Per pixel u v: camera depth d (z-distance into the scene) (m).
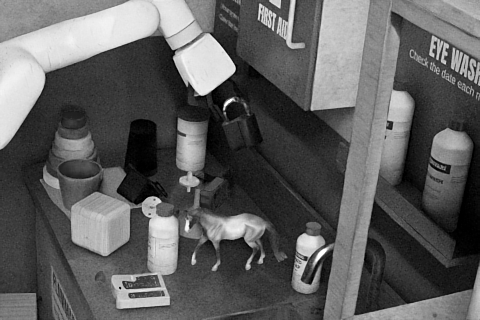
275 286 1.917
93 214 1.925
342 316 1.027
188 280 1.908
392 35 0.885
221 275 1.937
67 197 2.096
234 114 2.347
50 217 2.087
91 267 1.917
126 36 1.703
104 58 2.294
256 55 1.858
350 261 0.971
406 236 1.676
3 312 2.013
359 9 1.649
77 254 1.957
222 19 2.210
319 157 1.954
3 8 2.123
